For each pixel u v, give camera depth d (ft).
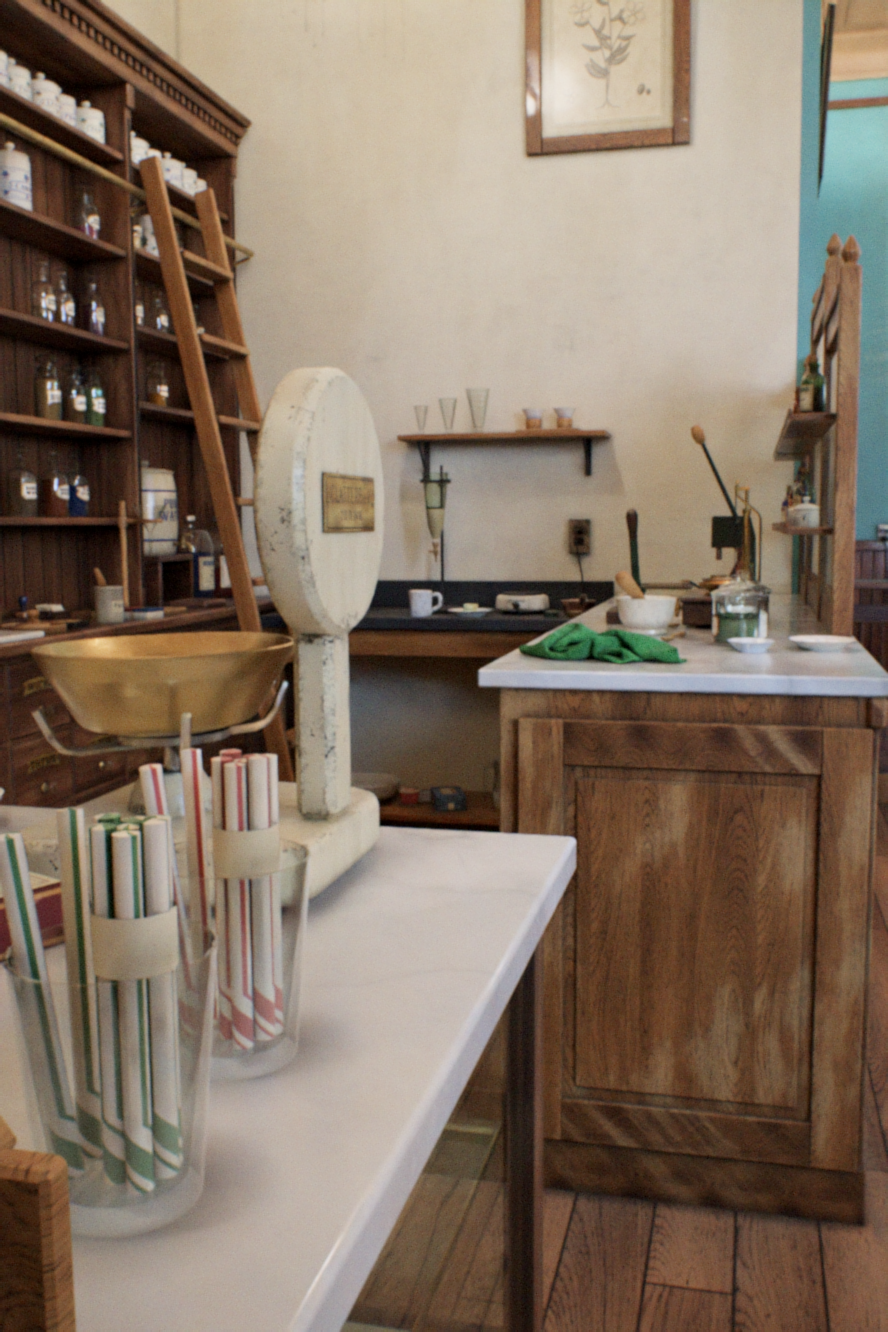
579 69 13.598
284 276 14.769
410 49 14.105
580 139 13.668
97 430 11.831
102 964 1.471
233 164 14.585
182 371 14.878
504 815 6.773
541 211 13.952
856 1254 6.328
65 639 9.815
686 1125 6.659
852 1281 6.100
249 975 1.911
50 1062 1.497
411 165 14.252
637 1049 6.685
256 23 14.509
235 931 1.894
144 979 1.479
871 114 22.174
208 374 14.954
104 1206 1.527
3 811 3.680
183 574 13.577
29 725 9.514
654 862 6.549
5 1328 1.008
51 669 2.680
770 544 13.750
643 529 14.071
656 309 13.766
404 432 14.624
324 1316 1.360
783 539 13.710
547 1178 6.984
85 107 11.972
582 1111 6.794
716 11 13.263
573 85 13.641
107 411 12.545
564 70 13.638
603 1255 6.348
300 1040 2.024
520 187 13.979
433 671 14.864
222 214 14.499
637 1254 6.353
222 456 12.014
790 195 13.292
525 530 14.403
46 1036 1.491
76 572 12.623
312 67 14.405
